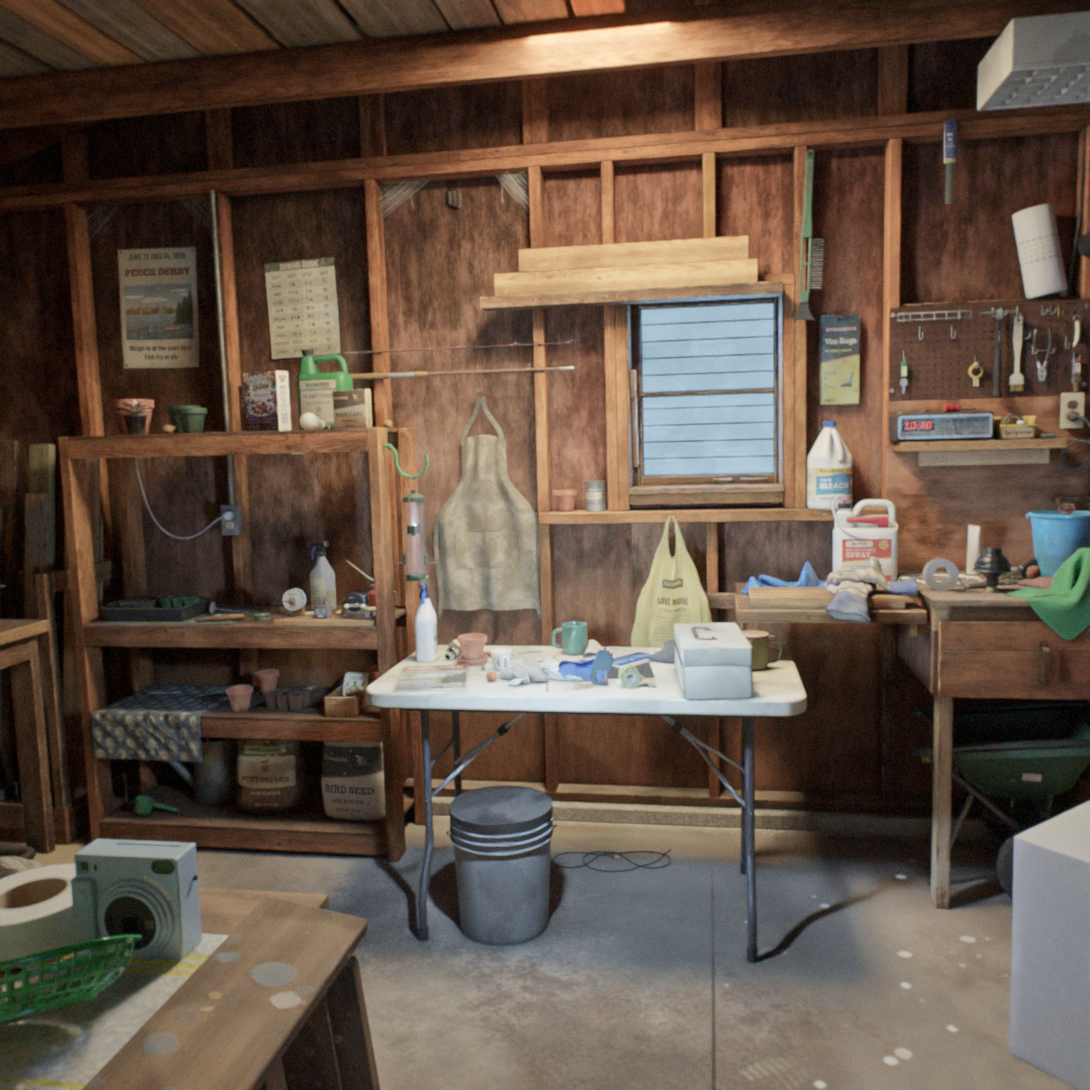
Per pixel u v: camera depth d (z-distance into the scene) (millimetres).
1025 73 2481
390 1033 2302
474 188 3468
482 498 3545
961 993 2400
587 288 3263
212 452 3182
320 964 967
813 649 3448
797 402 3276
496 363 3527
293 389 3672
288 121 3556
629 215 3386
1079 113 3029
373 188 3441
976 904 2845
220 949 969
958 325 3155
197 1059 811
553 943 2692
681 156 3267
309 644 3201
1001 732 3150
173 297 3708
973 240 3205
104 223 3726
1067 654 2662
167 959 1070
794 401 3278
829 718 3466
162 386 3762
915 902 2867
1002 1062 2136
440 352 3558
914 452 3220
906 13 2512
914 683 3401
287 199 3591
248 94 2837
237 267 3654
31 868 1270
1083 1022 2017
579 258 3256
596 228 3410
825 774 3492
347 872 3173
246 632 3235
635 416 3442
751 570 3454
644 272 3225
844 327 3260
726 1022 2309
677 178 3344
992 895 2897
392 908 2920
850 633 3420
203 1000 887
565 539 3557
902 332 3187
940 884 2813
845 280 3288
